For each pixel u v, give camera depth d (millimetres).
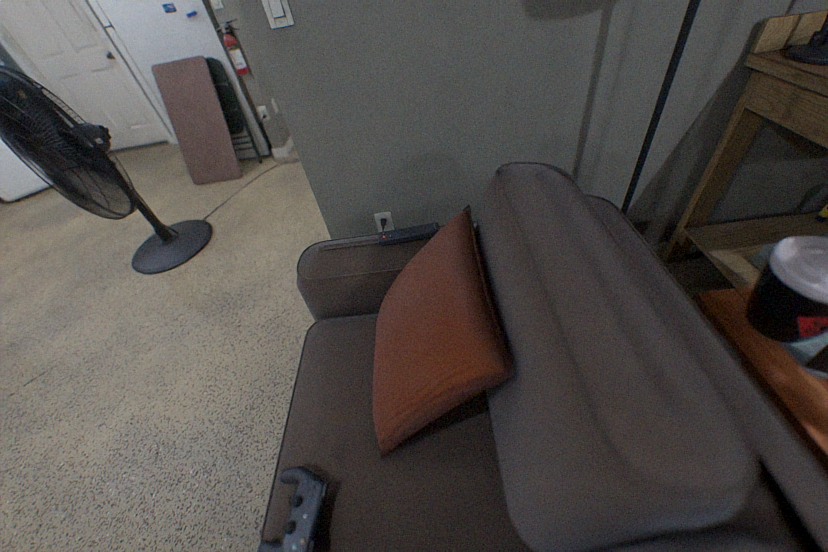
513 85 1072
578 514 358
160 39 2431
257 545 1015
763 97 1007
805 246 586
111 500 1160
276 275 1909
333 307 1070
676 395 335
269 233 2217
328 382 893
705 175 1275
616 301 425
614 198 1387
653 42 991
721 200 1407
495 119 1148
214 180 2875
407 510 668
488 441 737
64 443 1340
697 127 1180
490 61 1022
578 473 339
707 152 1249
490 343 530
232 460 1211
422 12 929
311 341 1015
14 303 2068
